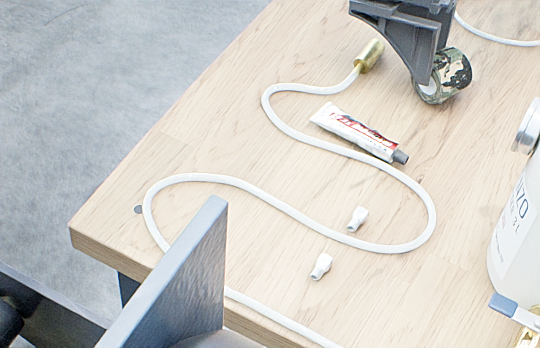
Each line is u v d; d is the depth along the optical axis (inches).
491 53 41.52
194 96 36.41
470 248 35.20
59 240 72.25
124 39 85.46
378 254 34.14
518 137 29.23
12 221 72.23
